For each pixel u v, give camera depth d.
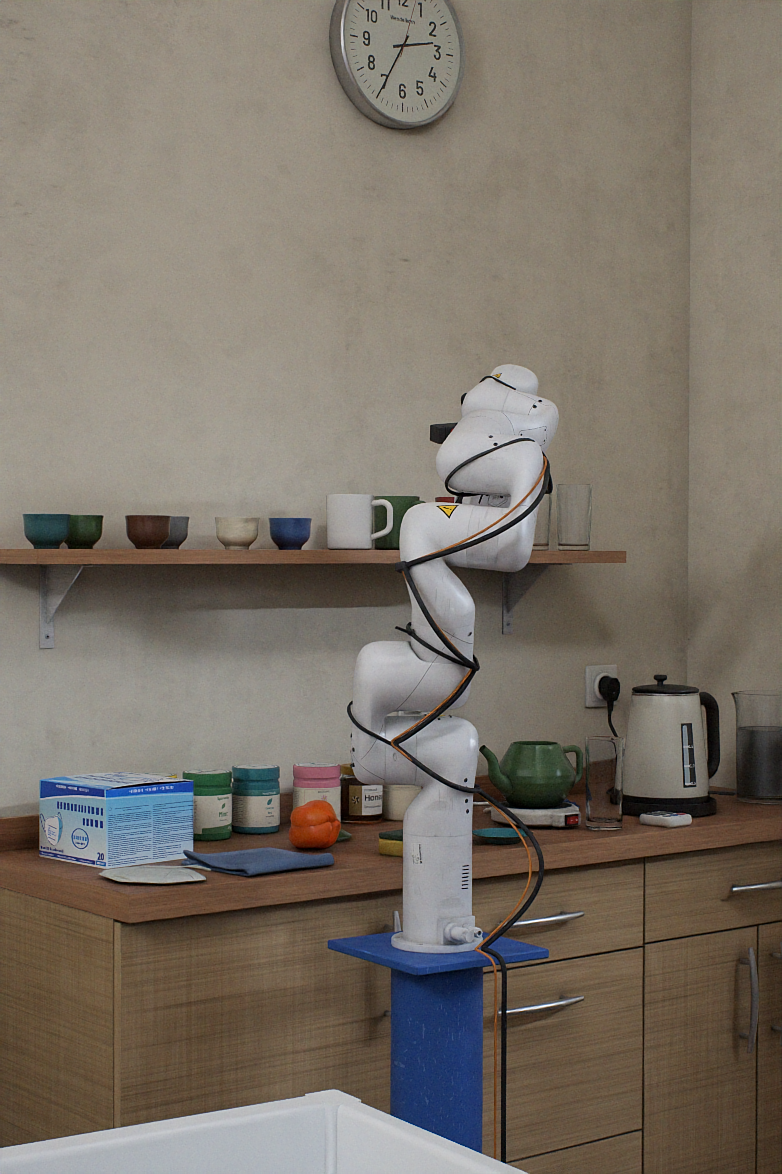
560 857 3.191
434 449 3.641
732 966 3.483
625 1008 3.323
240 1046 2.850
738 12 3.938
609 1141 3.306
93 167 3.198
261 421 3.406
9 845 3.092
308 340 3.463
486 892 3.131
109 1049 2.747
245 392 3.384
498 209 3.726
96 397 3.208
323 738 3.497
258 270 3.397
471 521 2.691
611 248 3.907
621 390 3.930
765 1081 3.541
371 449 3.552
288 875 2.868
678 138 4.016
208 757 3.351
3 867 2.980
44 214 3.145
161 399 3.283
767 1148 3.547
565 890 3.235
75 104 3.176
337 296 3.500
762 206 3.894
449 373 3.659
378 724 2.722
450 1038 2.725
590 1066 3.276
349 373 3.519
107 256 3.216
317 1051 2.934
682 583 4.045
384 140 3.558
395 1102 2.759
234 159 3.363
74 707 3.193
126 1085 2.735
